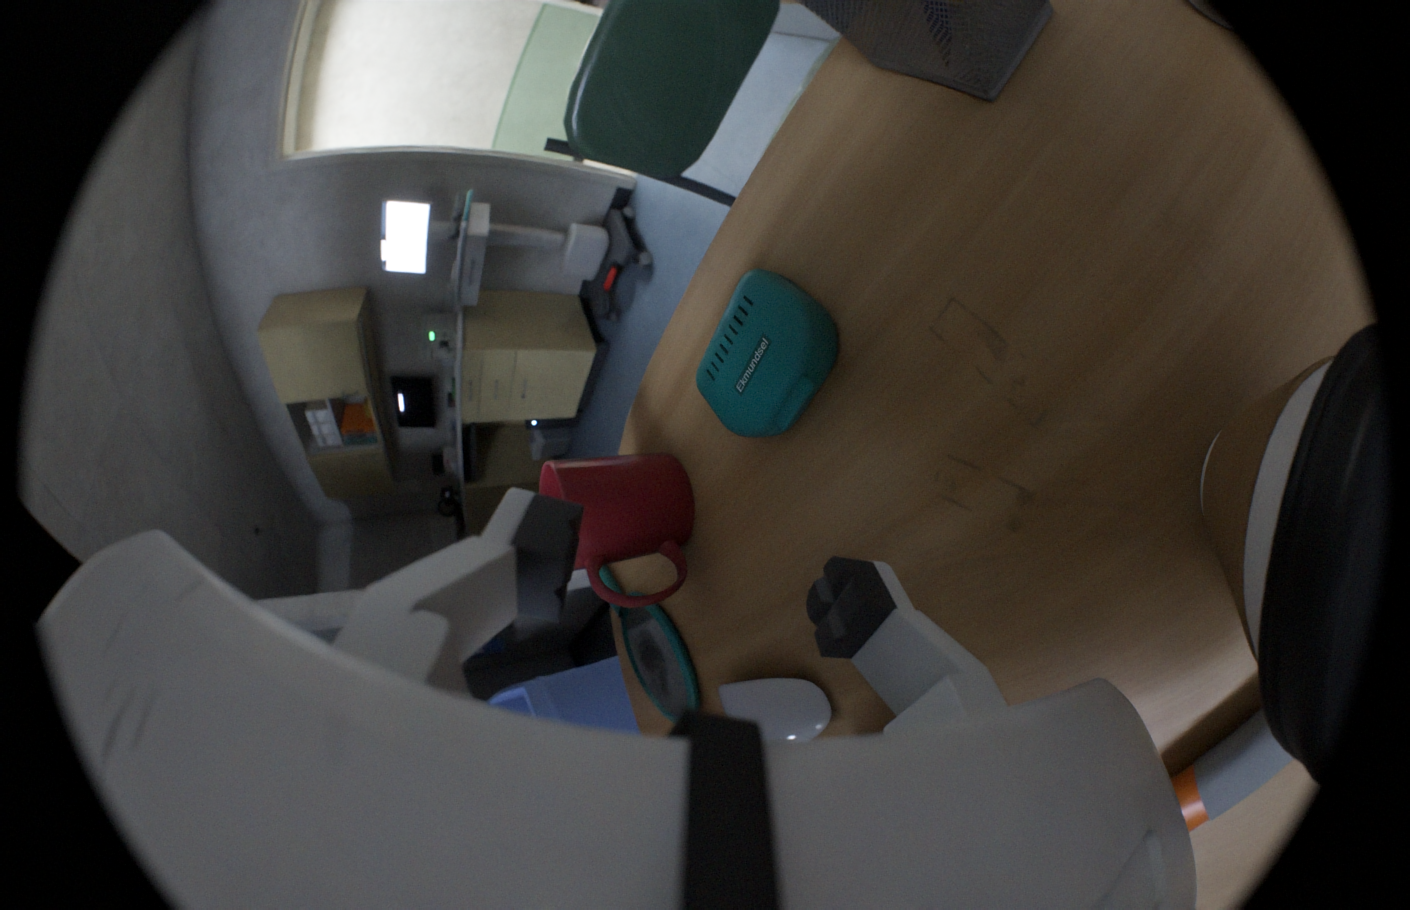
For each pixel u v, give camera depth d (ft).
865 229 0.504
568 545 0.200
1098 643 0.283
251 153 1.653
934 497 0.479
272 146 1.872
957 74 0.267
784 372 0.565
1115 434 0.273
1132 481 0.259
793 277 0.636
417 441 9.091
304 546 7.955
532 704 3.763
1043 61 0.181
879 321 0.517
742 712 0.748
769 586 0.765
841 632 0.246
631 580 1.323
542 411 7.738
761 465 0.756
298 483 7.544
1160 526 0.228
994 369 0.391
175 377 2.119
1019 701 0.362
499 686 9.977
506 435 10.056
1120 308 0.242
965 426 0.434
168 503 2.036
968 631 0.437
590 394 8.280
